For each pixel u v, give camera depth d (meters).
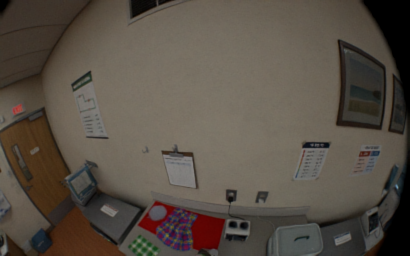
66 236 1.364
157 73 0.686
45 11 0.285
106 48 0.710
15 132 0.961
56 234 1.321
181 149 0.856
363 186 0.378
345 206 0.522
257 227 0.780
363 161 0.356
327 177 0.550
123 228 0.970
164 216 1.020
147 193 1.254
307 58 0.383
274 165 0.677
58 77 1.070
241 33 0.460
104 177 1.507
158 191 1.164
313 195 0.640
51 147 1.724
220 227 0.859
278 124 0.580
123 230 0.951
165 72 0.670
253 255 0.593
